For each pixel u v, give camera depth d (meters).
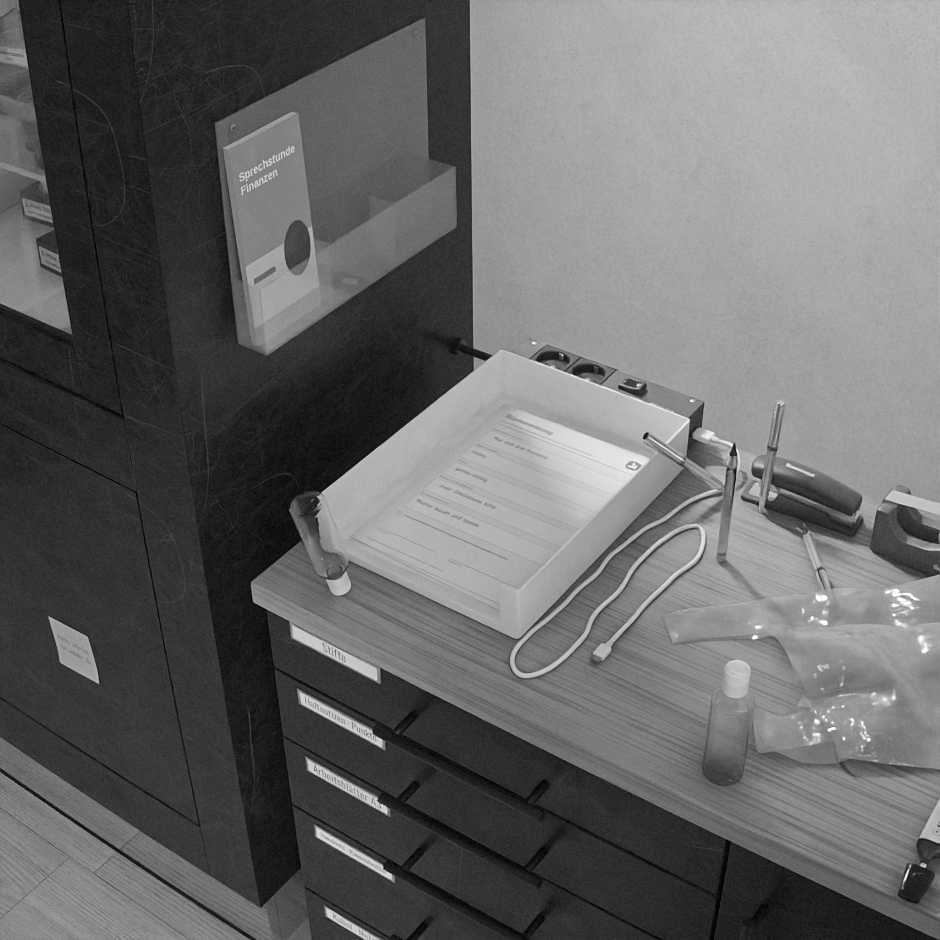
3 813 2.467
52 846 2.412
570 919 1.557
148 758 1.925
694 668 1.458
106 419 1.572
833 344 2.678
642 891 1.457
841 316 2.639
